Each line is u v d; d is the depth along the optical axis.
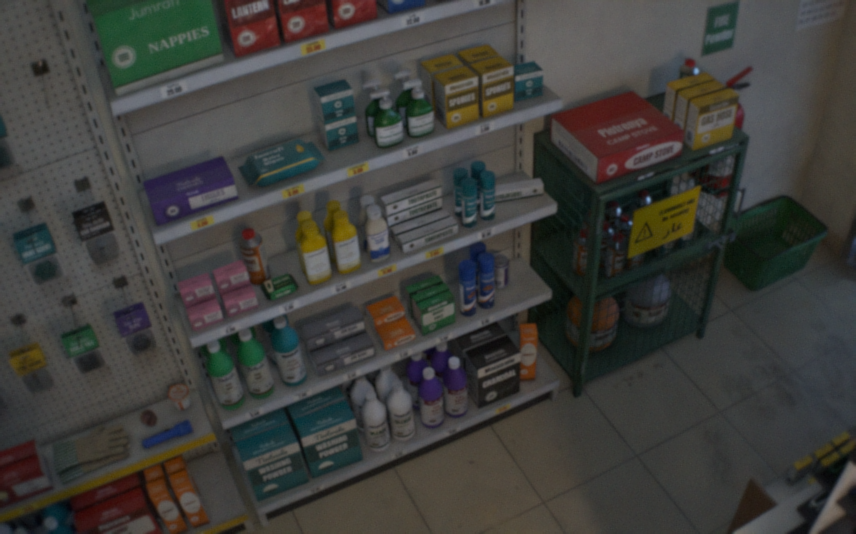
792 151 3.569
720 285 3.633
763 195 3.670
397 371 3.160
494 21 2.384
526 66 2.373
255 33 1.875
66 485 2.464
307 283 2.455
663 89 2.952
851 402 3.117
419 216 2.593
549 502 2.907
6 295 2.192
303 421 2.753
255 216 2.431
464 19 2.334
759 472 2.926
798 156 3.615
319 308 2.776
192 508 2.663
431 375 2.833
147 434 2.600
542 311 3.414
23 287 2.204
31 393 2.435
